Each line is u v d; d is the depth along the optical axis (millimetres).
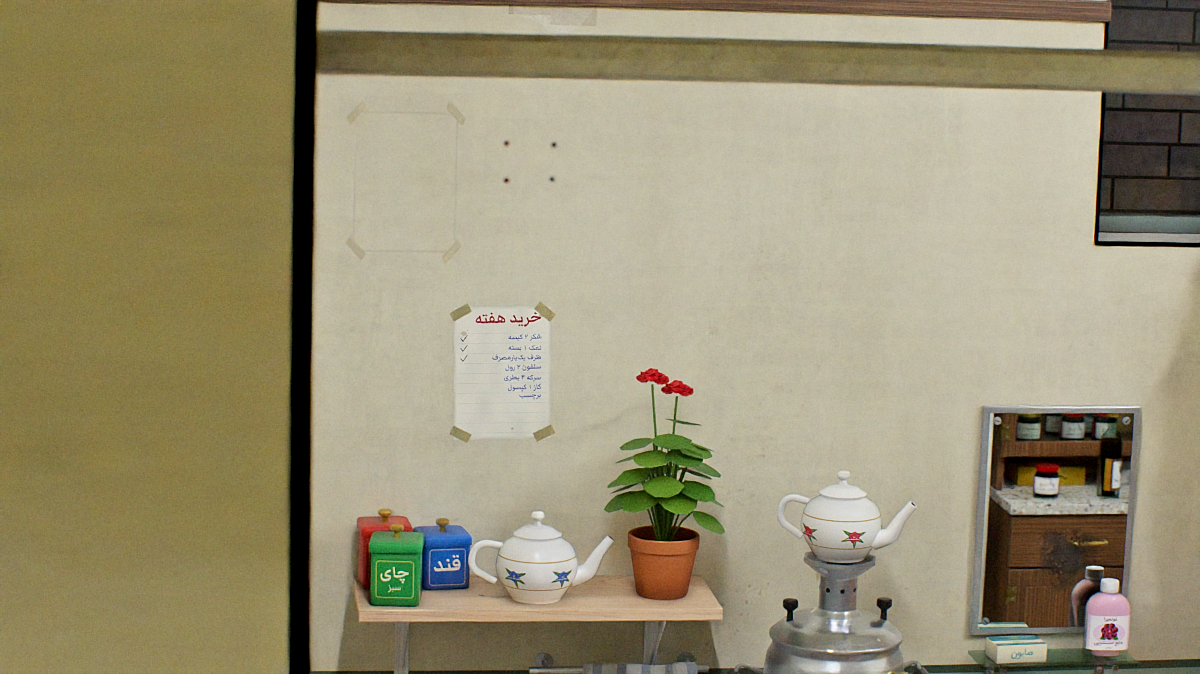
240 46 909
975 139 4508
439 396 4461
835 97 4466
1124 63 1245
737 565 4574
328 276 4404
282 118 915
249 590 939
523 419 4485
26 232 909
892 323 4541
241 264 921
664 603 4374
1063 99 4517
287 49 911
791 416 4544
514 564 4322
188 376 925
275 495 935
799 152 4473
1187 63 1249
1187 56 1252
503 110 4398
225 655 942
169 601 936
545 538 4334
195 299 921
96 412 922
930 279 4537
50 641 933
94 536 929
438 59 1202
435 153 4395
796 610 4601
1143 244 4577
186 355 923
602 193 4441
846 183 4492
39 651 933
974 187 4521
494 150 4406
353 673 4518
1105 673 4695
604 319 4476
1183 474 4654
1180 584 4687
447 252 4424
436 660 4533
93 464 925
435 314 4438
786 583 4591
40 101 903
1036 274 4560
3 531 925
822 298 4518
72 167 908
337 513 4470
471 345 4453
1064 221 4552
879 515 4371
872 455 4574
